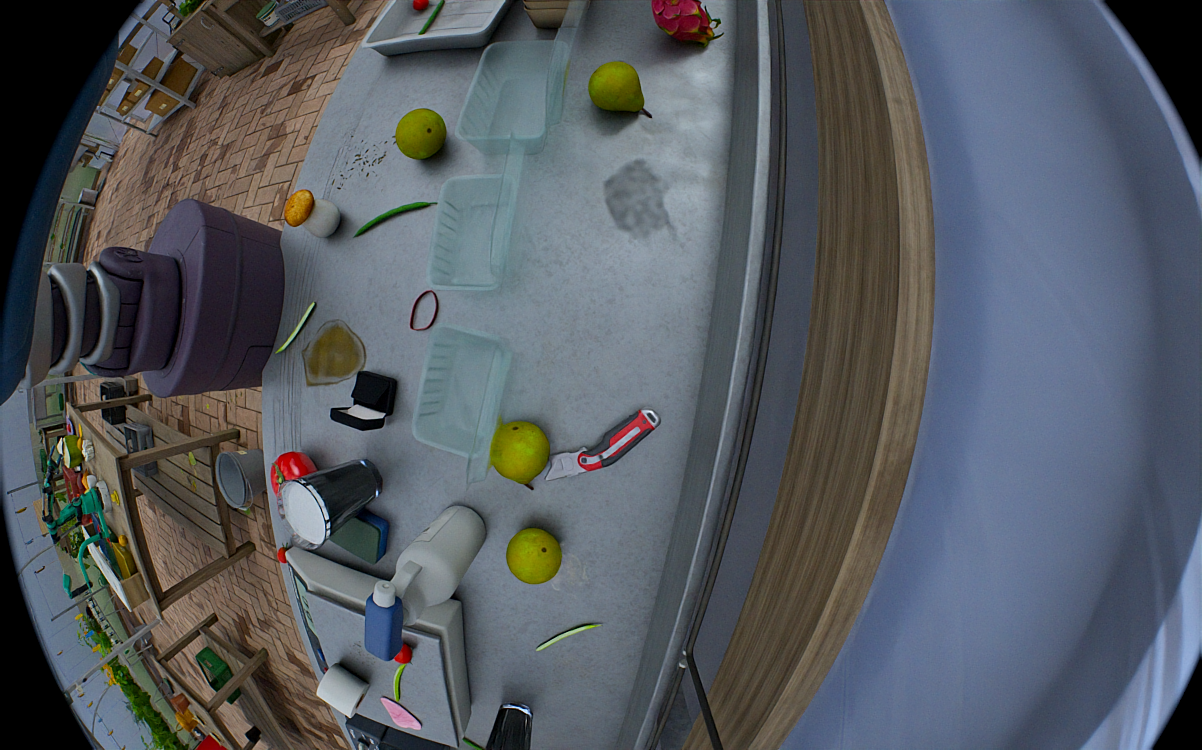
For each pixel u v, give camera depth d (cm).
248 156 101.3
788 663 21.6
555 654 47.0
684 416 43.5
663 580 44.8
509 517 43.8
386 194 37.2
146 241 92.3
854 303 22.0
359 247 37.9
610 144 38.6
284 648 140.0
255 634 137.7
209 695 146.8
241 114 93.5
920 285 17.2
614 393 42.6
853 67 18.3
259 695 118.3
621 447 40.9
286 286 37.4
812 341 27.6
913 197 16.4
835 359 24.1
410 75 34.4
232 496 106.8
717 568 33.0
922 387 18.0
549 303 40.8
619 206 39.8
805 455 26.6
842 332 23.4
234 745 69.9
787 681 20.9
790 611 23.6
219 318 26.1
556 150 38.3
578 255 40.3
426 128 31.4
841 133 22.1
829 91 22.7
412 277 39.2
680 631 36.5
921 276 17.1
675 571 40.3
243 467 105.4
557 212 39.5
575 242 40.1
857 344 21.5
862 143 19.5
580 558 45.1
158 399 112.1
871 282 20.1
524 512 43.8
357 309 39.0
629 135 38.6
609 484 44.0
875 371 19.5
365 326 39.4
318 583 35.8
